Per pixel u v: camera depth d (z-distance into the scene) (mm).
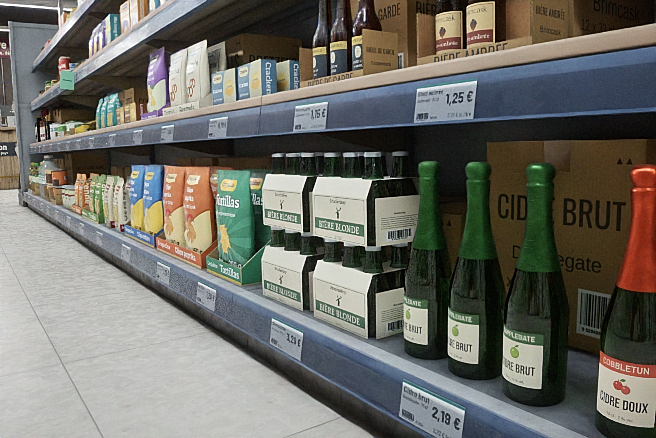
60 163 4906
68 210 3340
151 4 2169
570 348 890
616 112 596
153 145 3522
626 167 793
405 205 968
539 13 751
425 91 851
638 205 581
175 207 1756
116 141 2412
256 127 1314
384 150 1516
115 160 4386
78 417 1005
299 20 1996
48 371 1223
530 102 697
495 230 1004
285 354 1082
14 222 4050
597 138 1121
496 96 741
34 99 5236
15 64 5110
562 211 887
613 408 598
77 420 993
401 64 1133
